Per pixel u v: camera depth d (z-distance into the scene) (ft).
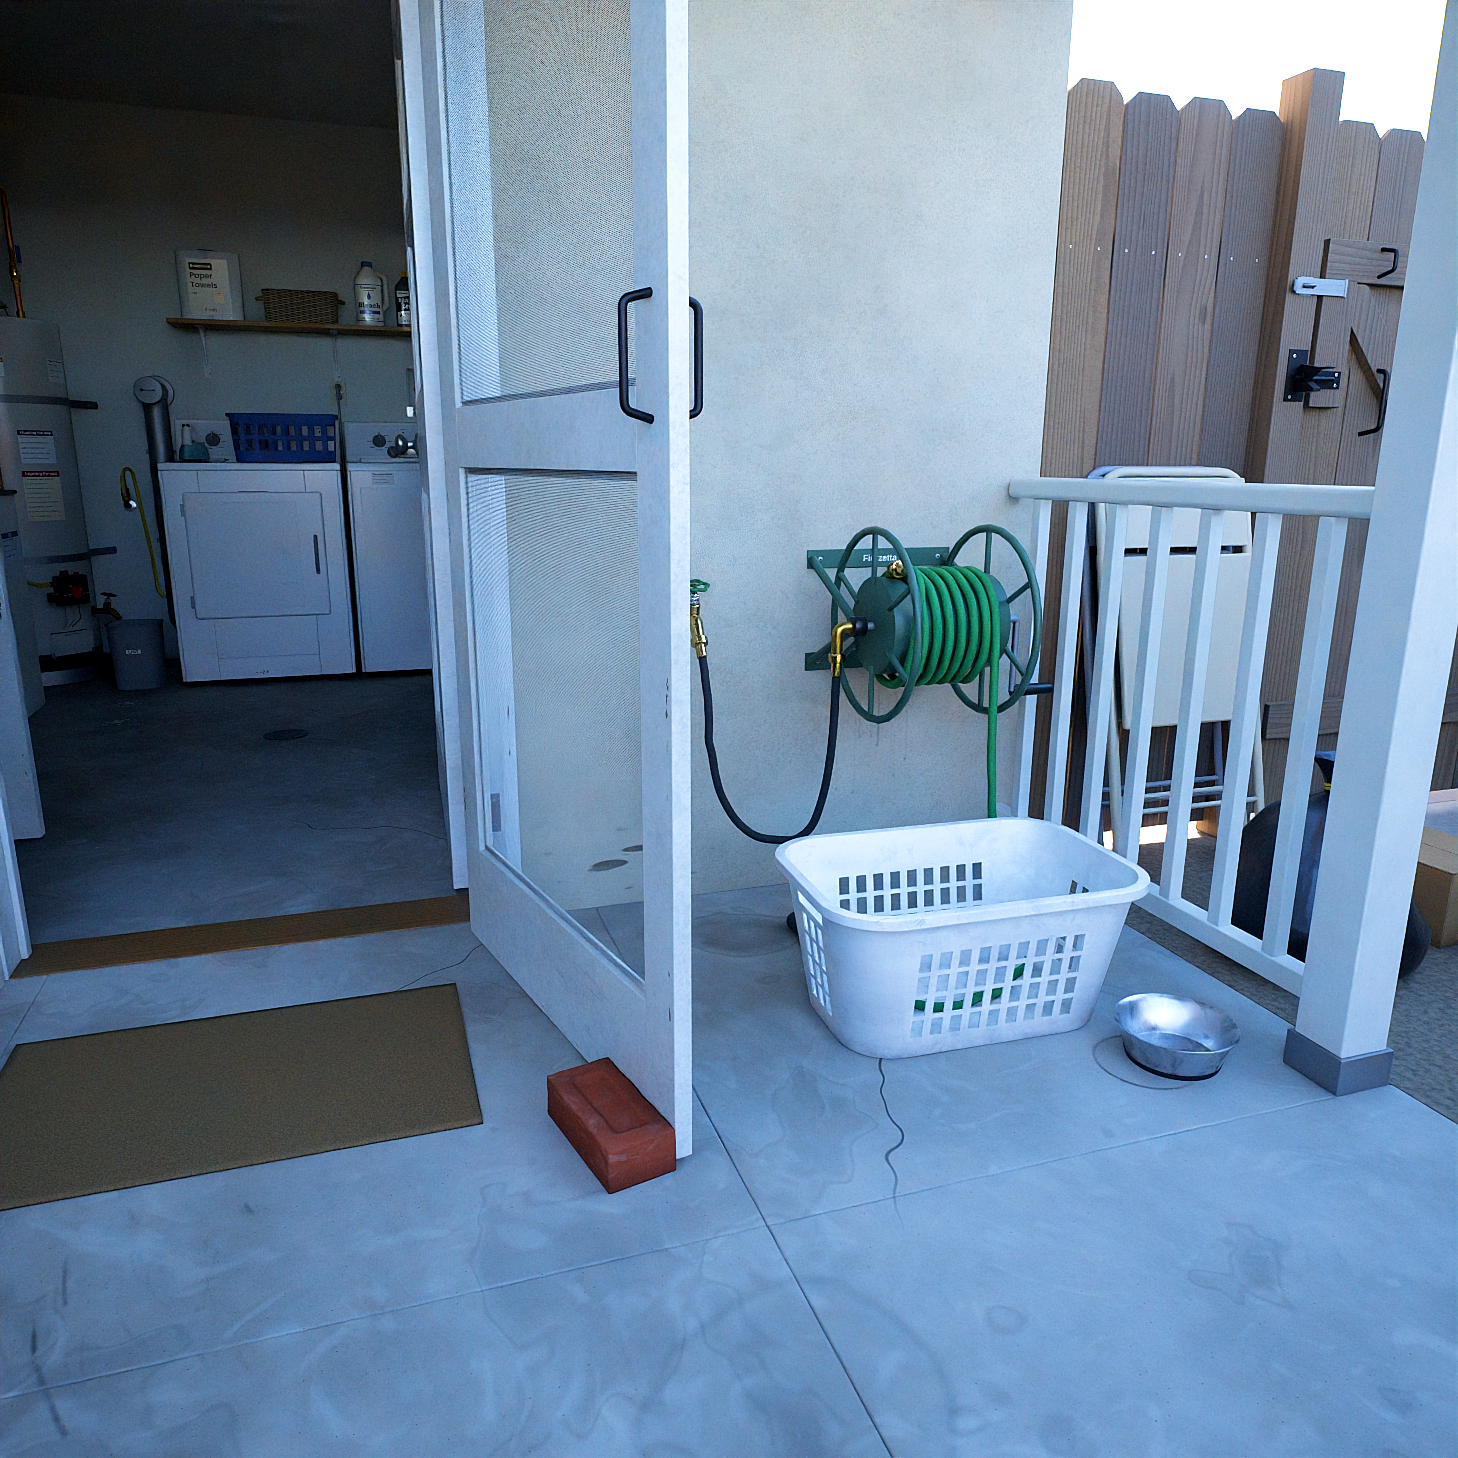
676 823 4.447
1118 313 7.857
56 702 13.967
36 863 8.432
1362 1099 5.375
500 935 6.622
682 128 3.839
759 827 7.914
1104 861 6.216
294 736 12.252
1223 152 7.820
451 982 6.541
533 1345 3.865
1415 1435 3.521
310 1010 6.166
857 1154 4.935
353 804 9.896
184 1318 3.981
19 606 13.103
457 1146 4.982
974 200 7.318
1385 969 5.326
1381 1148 4.992
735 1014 6.176
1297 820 5.695
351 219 16.421
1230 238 8.002
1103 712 7.155
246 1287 4.131
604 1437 3.503
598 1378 3.727
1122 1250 4.341
